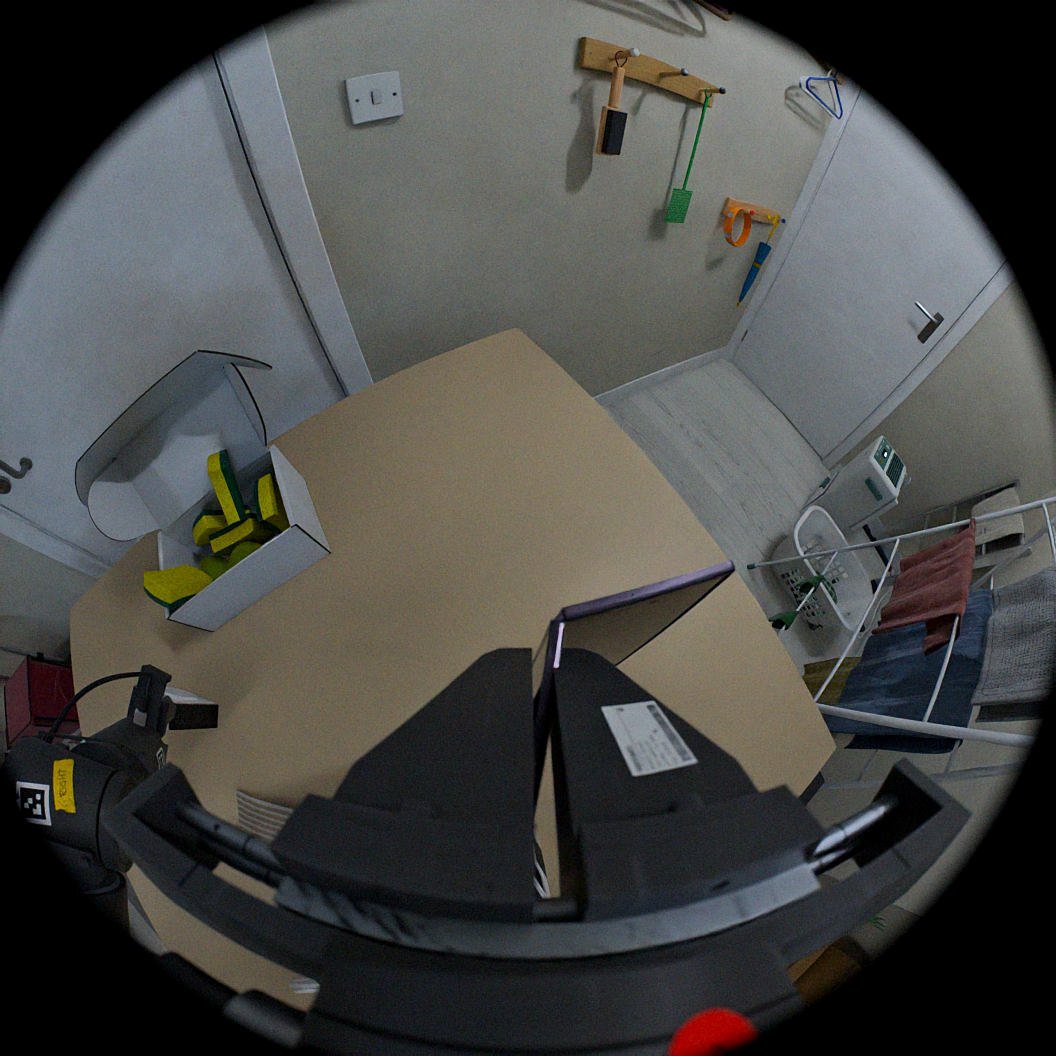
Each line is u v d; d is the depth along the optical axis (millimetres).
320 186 328
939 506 819
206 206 239
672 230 753
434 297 659
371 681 387
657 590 109
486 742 63
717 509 1295
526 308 821
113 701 319
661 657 402
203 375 309
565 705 75
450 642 410
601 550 458
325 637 406
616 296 931
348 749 350
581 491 493
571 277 790
